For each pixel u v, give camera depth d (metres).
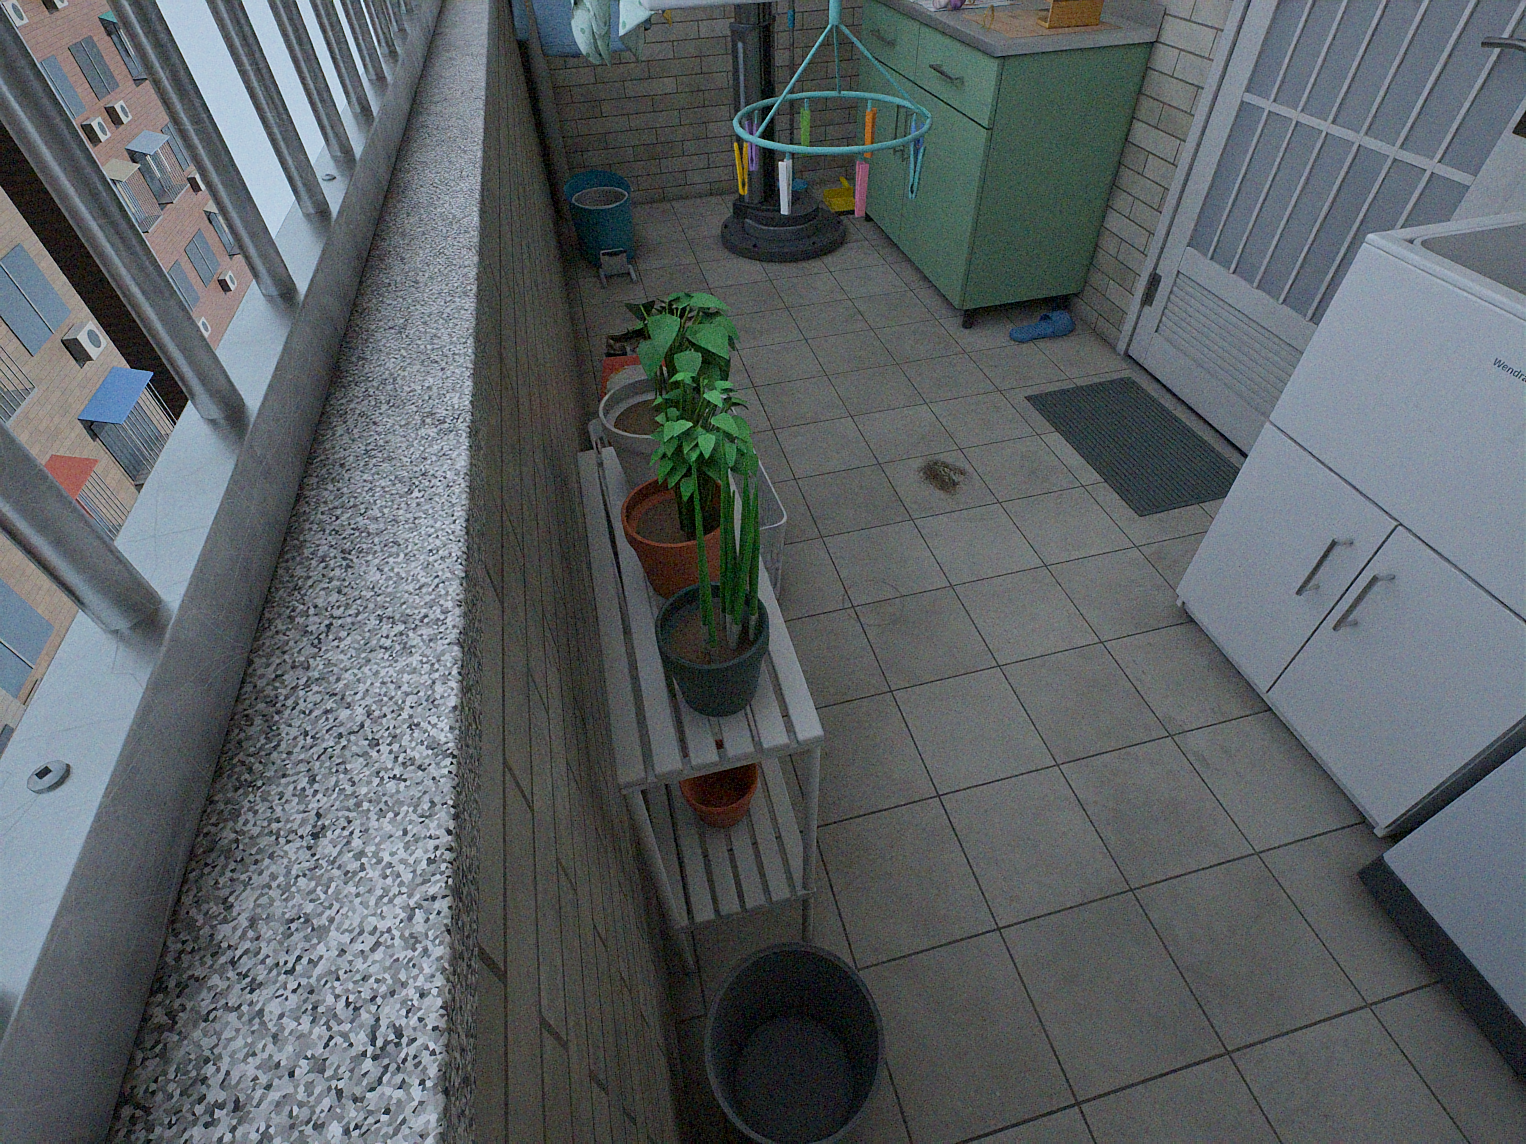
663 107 3.349
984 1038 1.140
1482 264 1.157
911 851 1.347
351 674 0.282
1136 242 2.355
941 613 1.740
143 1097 0.189
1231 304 2.059
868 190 3.149
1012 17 2.253
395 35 0.918
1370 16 1.582
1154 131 2.195
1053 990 1.184
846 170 3.738
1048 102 2.175
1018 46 2.040
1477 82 1.414
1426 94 1.501
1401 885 1.189
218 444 0.318
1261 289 1.970
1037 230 2.450
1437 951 1.150
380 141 0.658
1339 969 1.194
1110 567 1.829
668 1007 1.109
